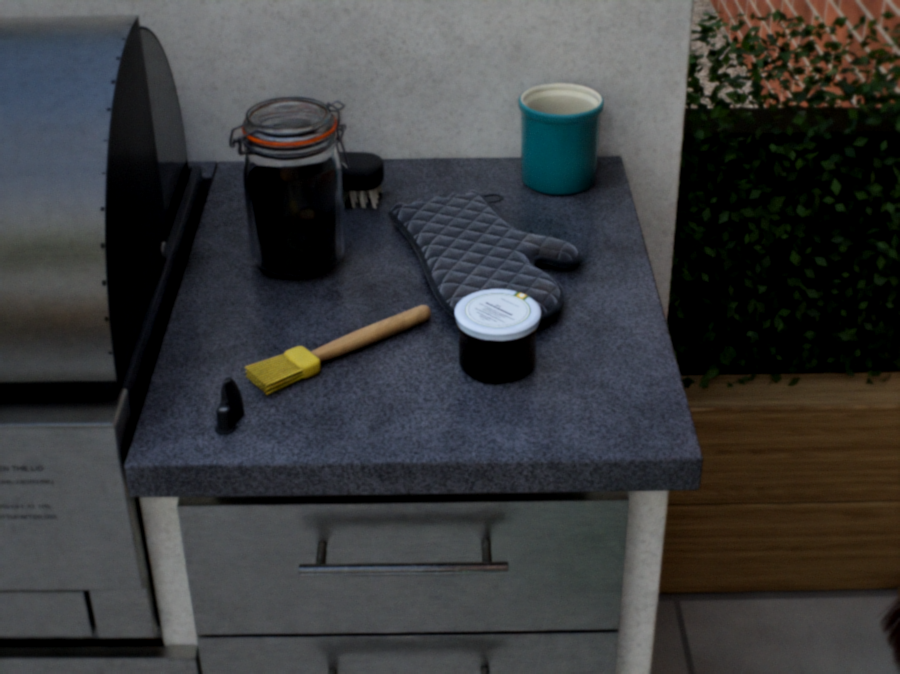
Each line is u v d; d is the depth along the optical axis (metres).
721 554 2.360
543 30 1.736
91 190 1.263
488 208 1.641
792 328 2.319
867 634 2.319
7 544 1.342
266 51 1.746
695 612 2.371
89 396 1.305
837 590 2.414
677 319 2.307
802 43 3.782
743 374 2.348
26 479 1.299
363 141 1.814
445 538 1.348
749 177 2.124
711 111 1.994
